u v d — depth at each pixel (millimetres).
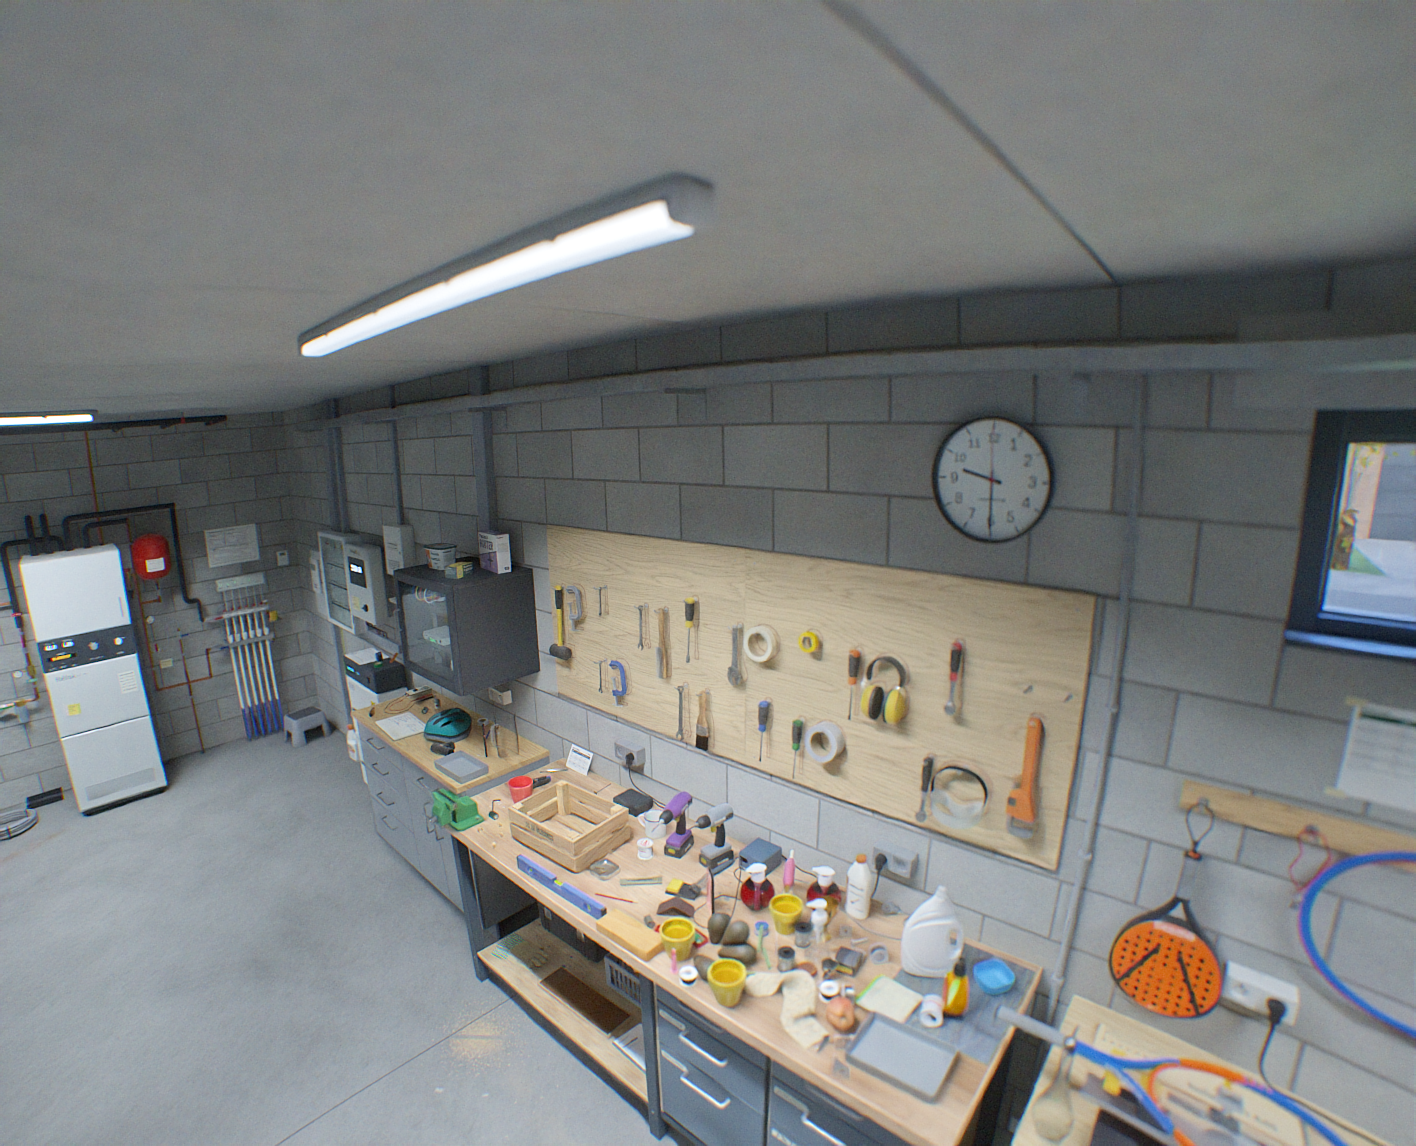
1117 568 1505
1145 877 1541
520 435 3046
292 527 5613
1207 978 1397
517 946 2892
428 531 3812
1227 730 1375
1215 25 446
